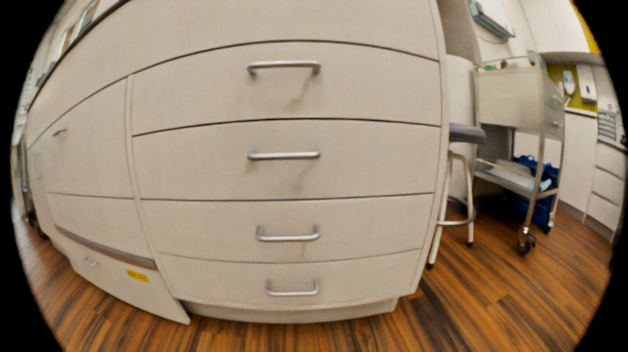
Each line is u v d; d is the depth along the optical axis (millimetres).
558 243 470
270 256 317
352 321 449
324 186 295
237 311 418
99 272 297
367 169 295
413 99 275
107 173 245
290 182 289
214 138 262
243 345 352
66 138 195
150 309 339
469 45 259
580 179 528
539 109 433
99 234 271
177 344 292
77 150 214
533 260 470
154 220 280
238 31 225
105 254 283
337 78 259
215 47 227
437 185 316
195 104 245
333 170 291
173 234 291
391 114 278
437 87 273
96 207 255
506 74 581
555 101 407
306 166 285
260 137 269
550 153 904
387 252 339
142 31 189
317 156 252
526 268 449
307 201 298
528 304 289
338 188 298
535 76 401
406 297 513
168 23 198
